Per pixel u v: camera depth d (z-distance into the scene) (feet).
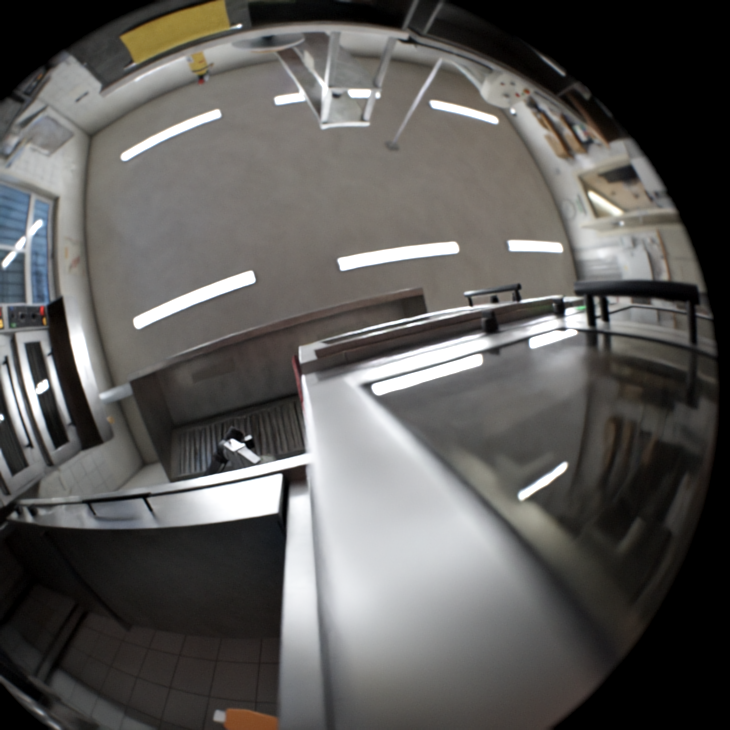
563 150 2.874
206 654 1.698
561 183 4.629
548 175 5.080
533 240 6.481
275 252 6.910
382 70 1.440
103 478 6.117
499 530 0.164
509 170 5.703
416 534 0.203
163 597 1.505
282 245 6.862
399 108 5.311
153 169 5.957
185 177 6.157
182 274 6.989
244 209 6.558
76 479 5.046
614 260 3.882
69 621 1.572
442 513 0.215
